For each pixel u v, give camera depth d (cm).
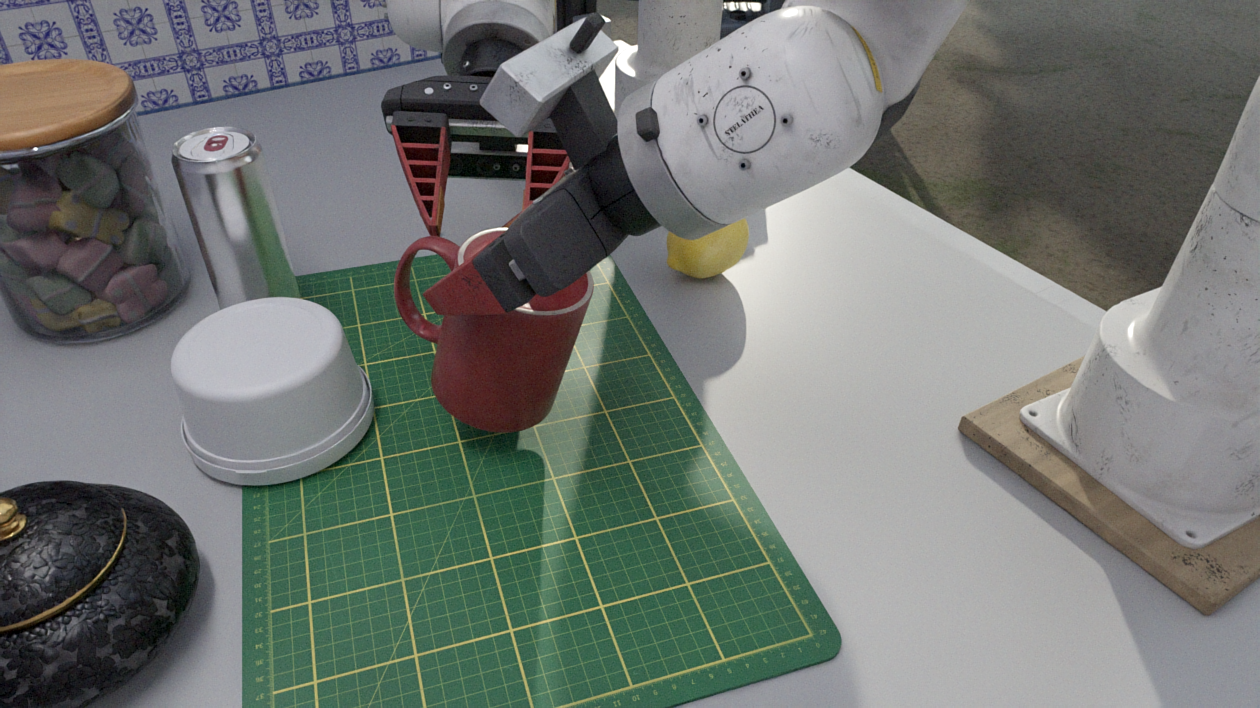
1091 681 44.5
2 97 59.7
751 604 47.6
